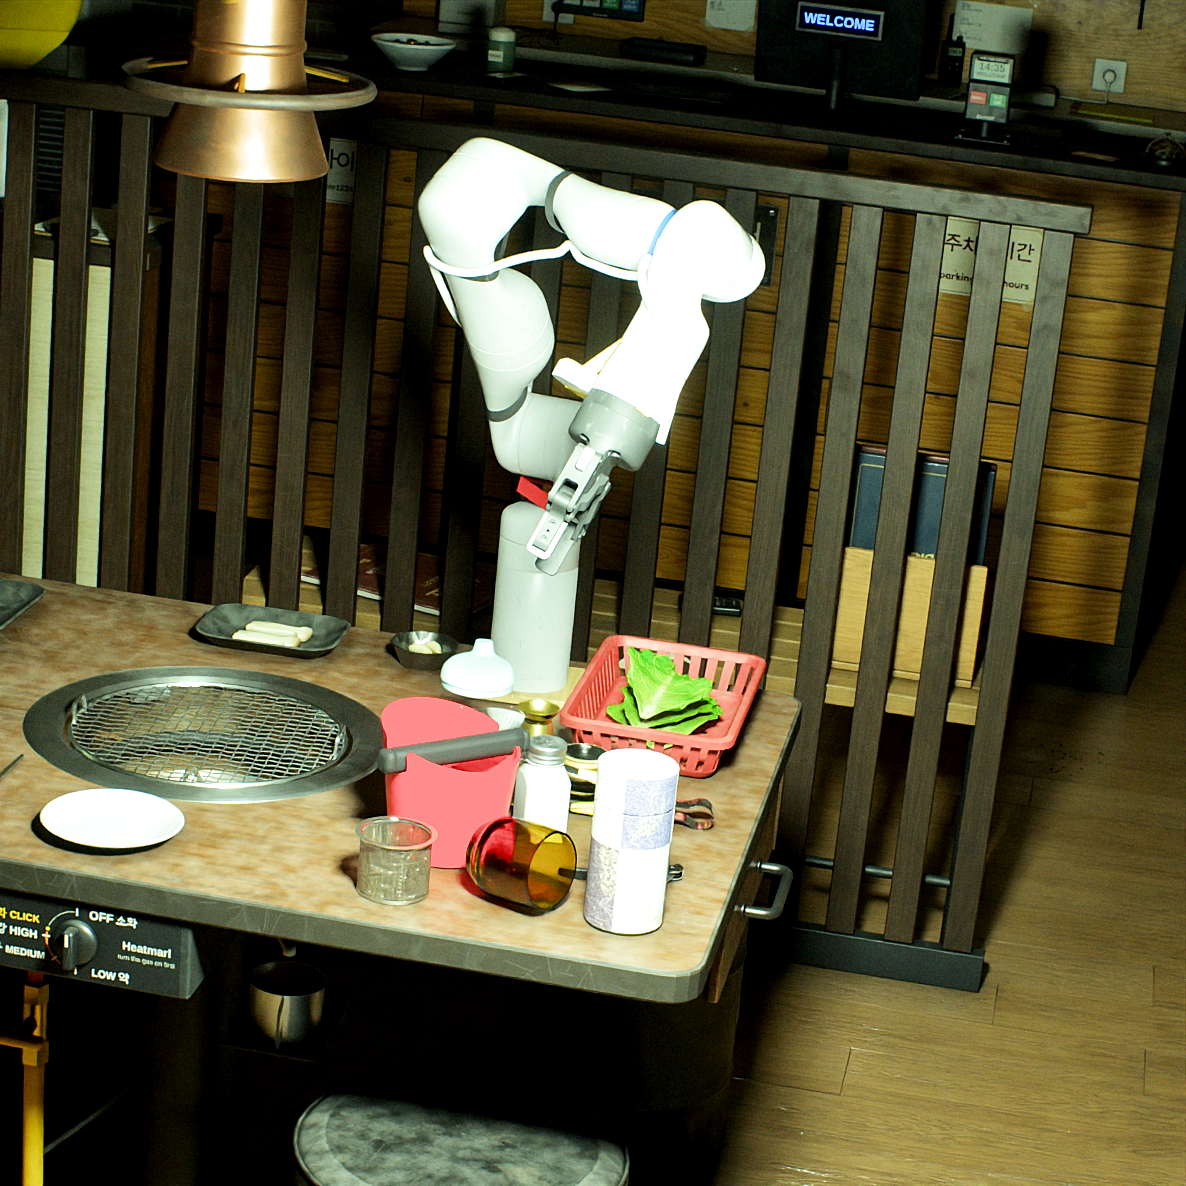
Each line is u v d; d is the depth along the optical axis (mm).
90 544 4373
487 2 7293
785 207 5502
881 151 5376
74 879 2674
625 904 2650
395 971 4172
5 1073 3743
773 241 5519
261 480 5855
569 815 2926
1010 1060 4090
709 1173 3697
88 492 4349
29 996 2897
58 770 2901
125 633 3312
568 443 3130
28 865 2679
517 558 3182
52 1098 3703
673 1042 3598
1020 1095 3989
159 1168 3157
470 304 2905
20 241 4217
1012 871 4757
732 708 3267
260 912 2649
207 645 3301
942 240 3977
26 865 2679
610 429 2568
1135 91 7356
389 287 5687
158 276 4307
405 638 3334
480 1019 4052
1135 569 5585
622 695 3272
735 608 4485
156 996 3099
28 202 4197
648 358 2579
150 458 4402
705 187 5525
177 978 2694
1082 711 5552
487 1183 2732
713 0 7479
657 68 7183
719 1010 3635
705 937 2676
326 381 5768
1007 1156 3815
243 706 3204
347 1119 2827
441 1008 4073
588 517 2621
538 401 3156
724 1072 3699
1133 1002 4312
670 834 2656
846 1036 4115
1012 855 4823
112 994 3723
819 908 4538
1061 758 5292
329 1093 2896
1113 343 5467
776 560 4155
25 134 4166
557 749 2838
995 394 5536
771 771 3099
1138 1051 4156
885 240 5487
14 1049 3730
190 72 2799
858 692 4192
